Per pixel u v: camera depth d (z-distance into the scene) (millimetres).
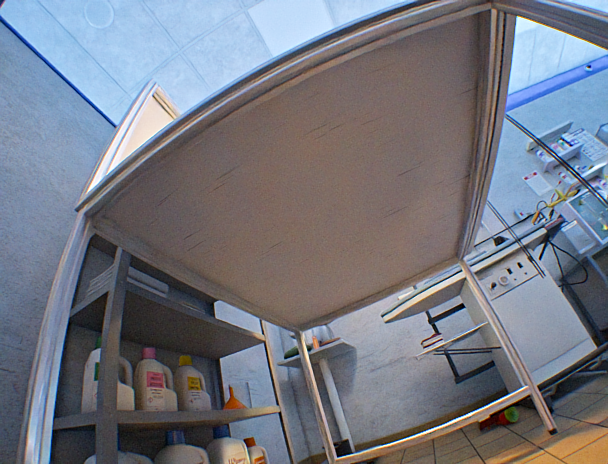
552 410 851
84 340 787
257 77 368
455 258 1160
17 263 643
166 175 459
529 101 2564
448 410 1609
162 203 507
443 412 1616
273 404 1766
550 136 2153
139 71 1663
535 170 2161
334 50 337
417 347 1931
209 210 563
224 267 745
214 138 433
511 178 2244
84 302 703
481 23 350
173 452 633
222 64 1855
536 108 2477
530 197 2076
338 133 497
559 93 2430
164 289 949
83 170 1076
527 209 2043
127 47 1489
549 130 2129
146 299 752
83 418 466
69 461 522
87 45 1355
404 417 1706
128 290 692
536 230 1313
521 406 1189
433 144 579
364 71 404
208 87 1969
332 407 1807
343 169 576
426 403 1697
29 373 549
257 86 354
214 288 777
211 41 1681
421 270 1174
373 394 1882
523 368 828
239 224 625
